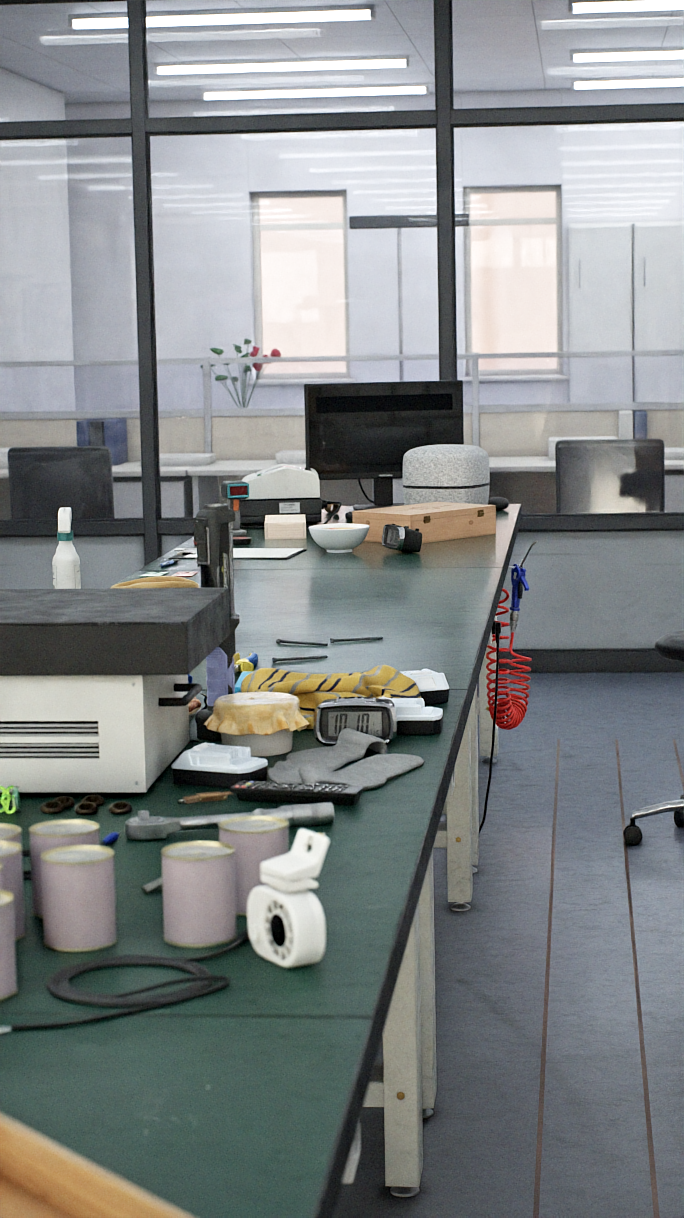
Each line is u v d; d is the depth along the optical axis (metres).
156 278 14.071
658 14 10.222
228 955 2.306
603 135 13.703
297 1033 2.054
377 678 3.651
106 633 3.011
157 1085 1.923
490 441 10.489
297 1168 1.732
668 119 8.810
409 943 3.697
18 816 2.961
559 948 5.214
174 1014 2.118
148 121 8.982
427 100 13.778
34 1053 2.013
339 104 13.831
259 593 5.227
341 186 13.892
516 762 7.334
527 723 8.011
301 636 4.531
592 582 9.071
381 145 13.838
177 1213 1.515
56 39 10.713
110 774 3.047
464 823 5.500
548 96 13.706
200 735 3.469
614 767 7.225
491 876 5.881
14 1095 1.906
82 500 9.399
